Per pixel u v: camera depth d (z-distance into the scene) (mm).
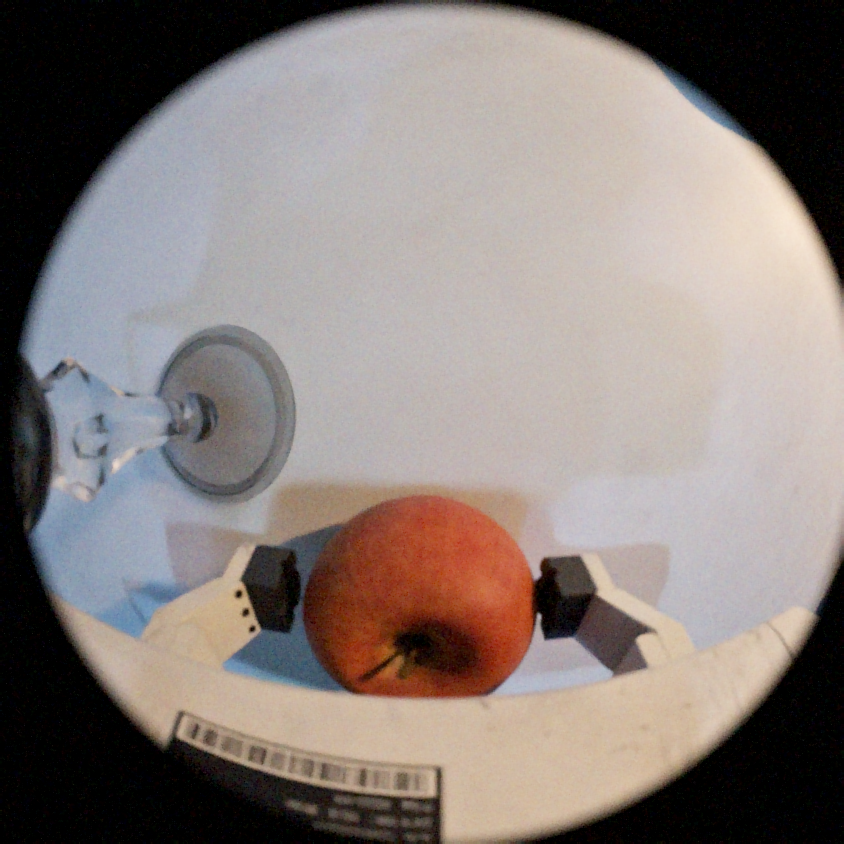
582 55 114
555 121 118
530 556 130
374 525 89
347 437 126
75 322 120
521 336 125
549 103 117
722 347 126
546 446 128
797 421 129
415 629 78
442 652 80
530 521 129
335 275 122
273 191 119
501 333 125
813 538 135
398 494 128
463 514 95
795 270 123
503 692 135
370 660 77
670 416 128
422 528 86
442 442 127
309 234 121
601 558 131
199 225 119
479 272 123
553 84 116
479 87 116
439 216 121
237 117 115
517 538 130
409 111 117
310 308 123
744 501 131
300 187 119
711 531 132
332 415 126
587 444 128
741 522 132
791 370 127
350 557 82
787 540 134
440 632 76
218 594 70
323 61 113
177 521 128
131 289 120
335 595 78
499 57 114
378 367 125
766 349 126
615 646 75
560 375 126
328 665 76
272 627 82
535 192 121
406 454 127
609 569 131
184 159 116
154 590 130
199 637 57
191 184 117
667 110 116
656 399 127
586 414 127
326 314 123
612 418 127
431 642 82
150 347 122
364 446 127
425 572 77
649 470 129
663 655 58
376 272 122
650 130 118
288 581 89
